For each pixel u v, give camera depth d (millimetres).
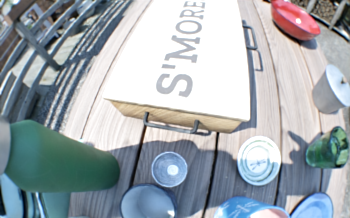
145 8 1066
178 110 230
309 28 374
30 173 90
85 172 175
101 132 325
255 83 339
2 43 1435
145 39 291
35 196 220
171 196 202
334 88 207
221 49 262
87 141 319
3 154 63
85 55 1540
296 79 334
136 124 325
